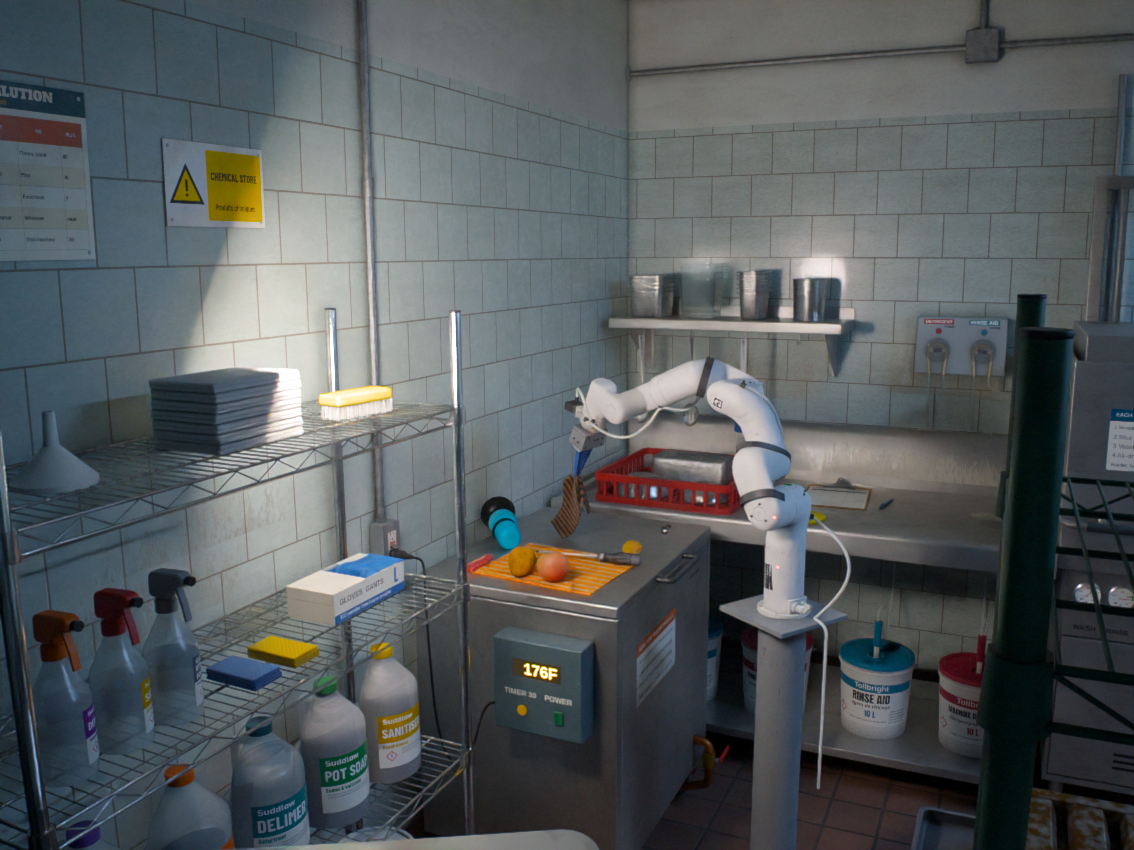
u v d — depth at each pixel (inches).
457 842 47.84
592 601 90.51
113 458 60.20
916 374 135.56
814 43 134.28
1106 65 119.44
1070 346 17.31
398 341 96.26
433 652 98.69
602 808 92.93
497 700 92.58
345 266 87.83
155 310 68.46
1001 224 127.77
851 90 133.21
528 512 125.22
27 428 59.79
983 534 114.99
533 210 120.89
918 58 128.84
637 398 101.77
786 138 138.06
